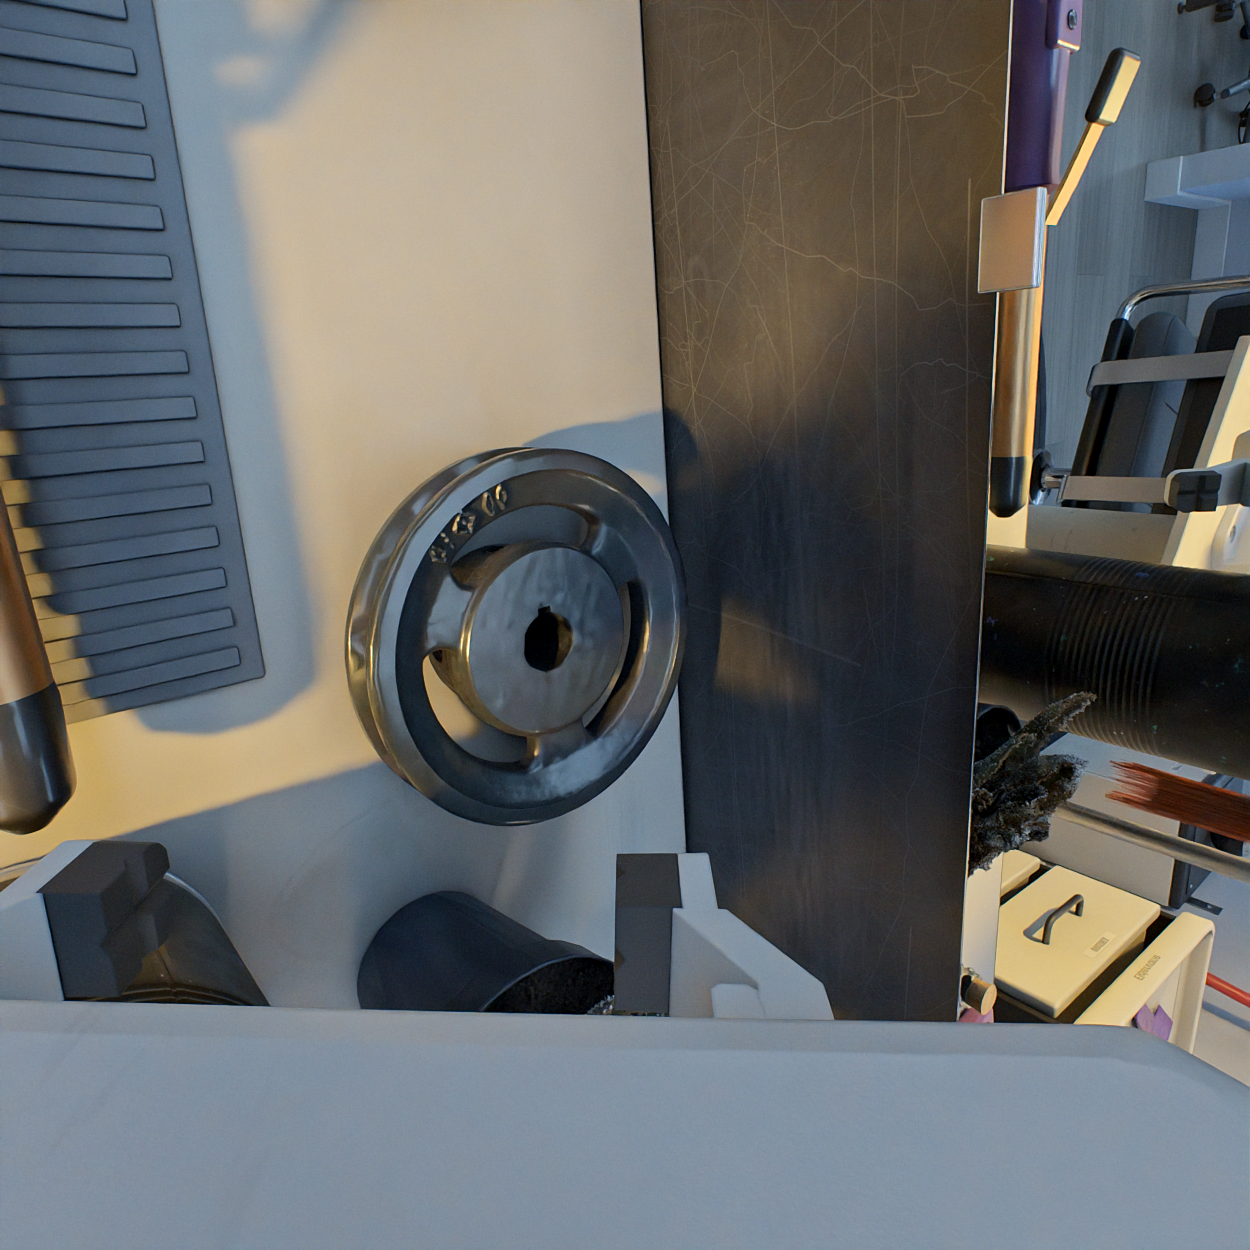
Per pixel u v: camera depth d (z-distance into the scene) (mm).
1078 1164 69
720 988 100
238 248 236
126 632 232
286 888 279
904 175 244
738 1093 76
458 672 269
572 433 318
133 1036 81
